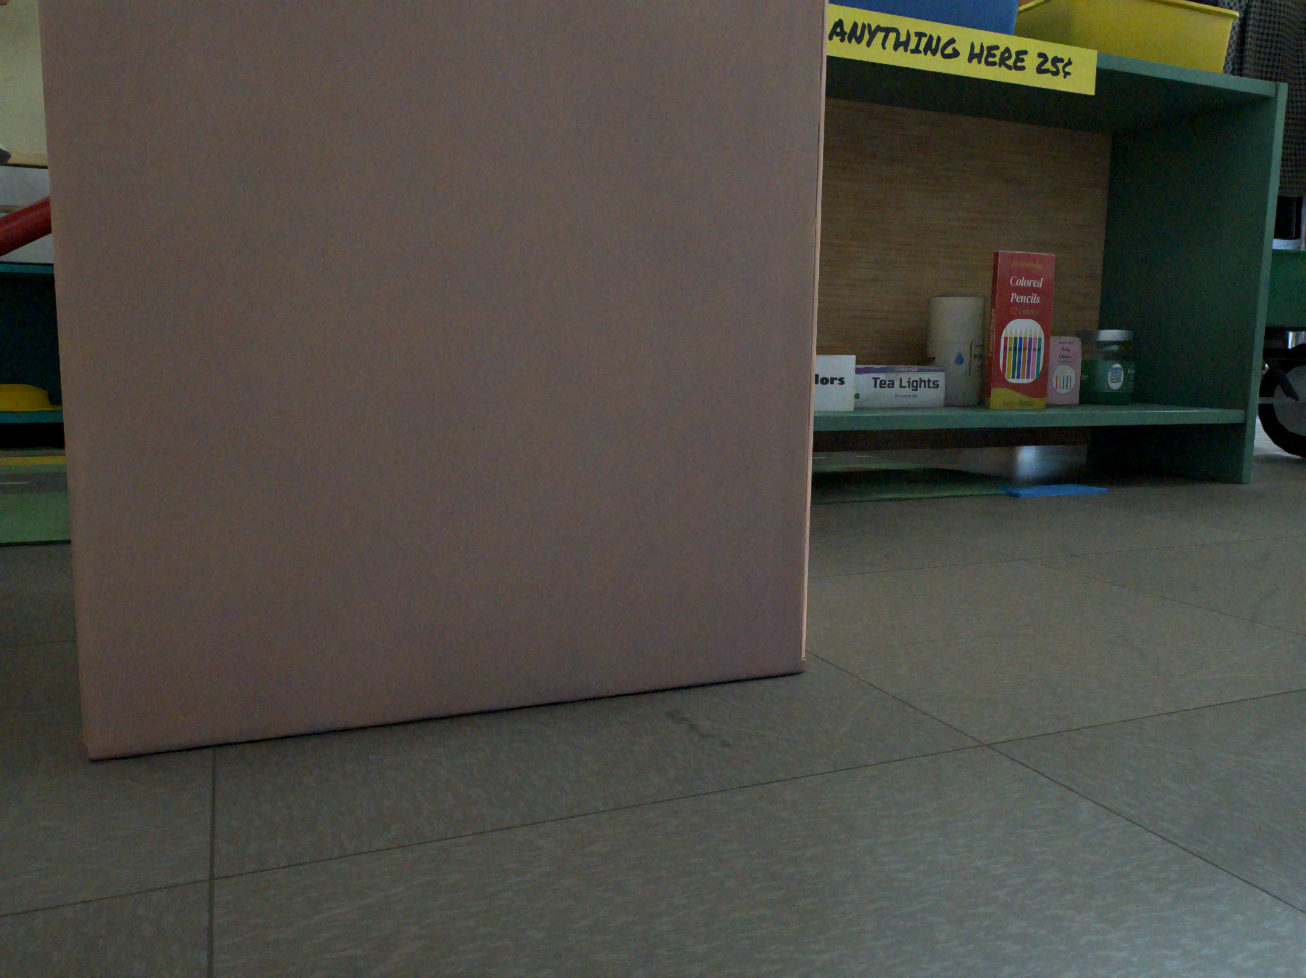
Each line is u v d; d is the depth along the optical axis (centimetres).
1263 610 67.3
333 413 41.7
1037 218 149.6
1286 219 232.7
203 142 38.6
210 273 39.3
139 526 39.4
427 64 41.4
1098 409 129.8
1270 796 38.6
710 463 48.7
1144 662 55.3
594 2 43.7
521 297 44.1
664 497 48.0
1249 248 133.4
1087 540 92.1
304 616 42.3
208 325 39.5
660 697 48.5
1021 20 129.6
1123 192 151.6
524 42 42.7
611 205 45.1
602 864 32.7
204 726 41.3
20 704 46.3
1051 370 139.5
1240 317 134.9
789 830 35.2
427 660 44.5
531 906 30.2
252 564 41.2
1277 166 130.6
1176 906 30.7
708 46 45.9
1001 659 55.5
